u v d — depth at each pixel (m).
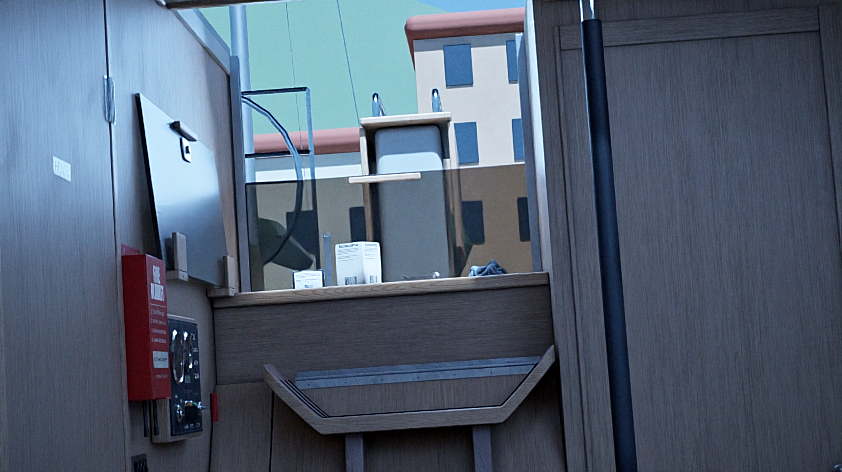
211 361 3.313
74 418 2.179
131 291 2.526
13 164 1.977
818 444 3.091
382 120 4.921
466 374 3.293
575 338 3.133
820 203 3.139
